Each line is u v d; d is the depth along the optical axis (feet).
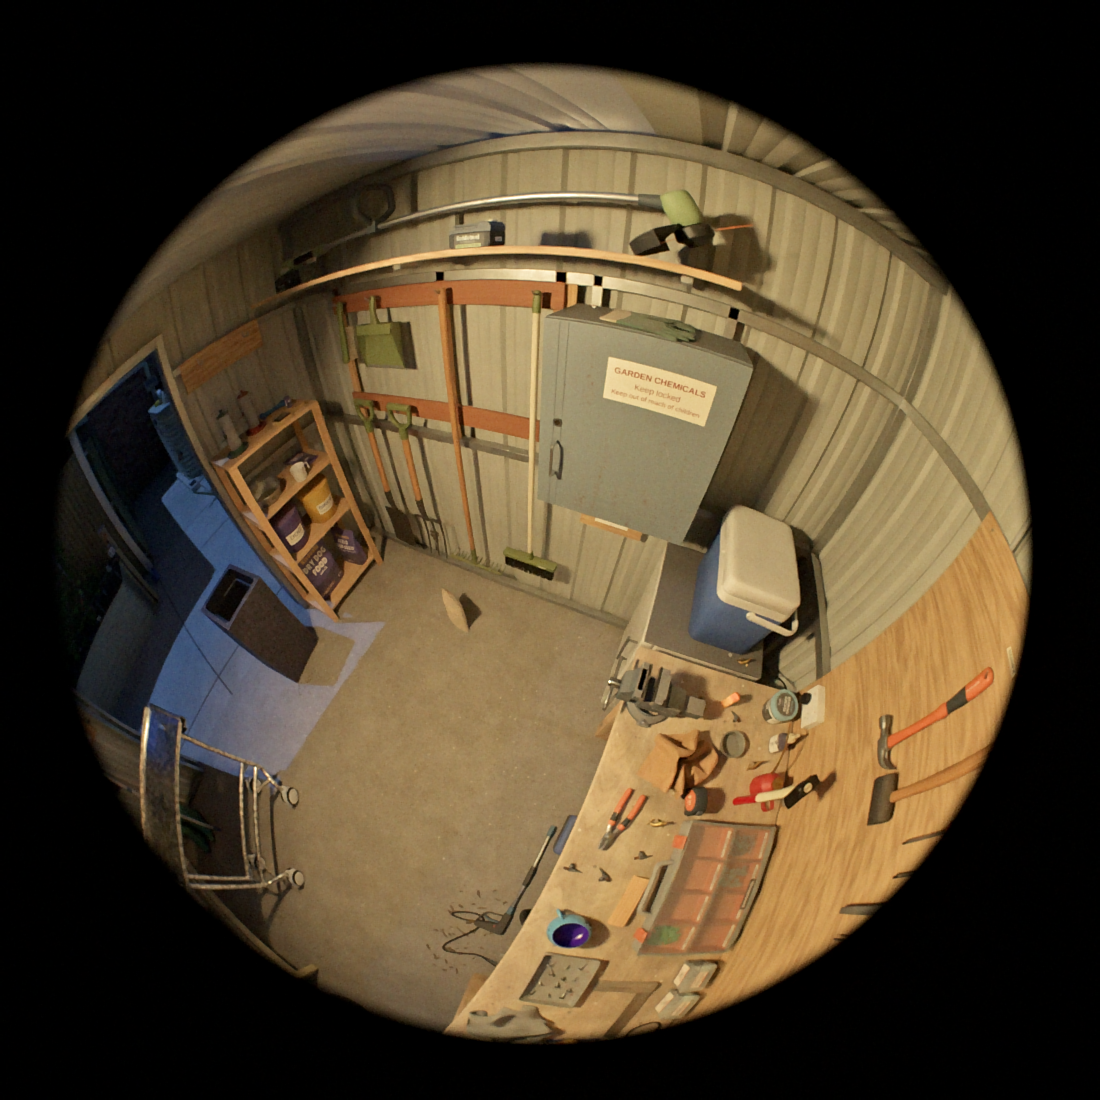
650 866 1.965
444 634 6.503
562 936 1.520
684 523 3.211
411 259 2.013
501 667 6.133
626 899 1.730
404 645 6.292
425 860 3.781
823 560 3.523
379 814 4.198
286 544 4.997
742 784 2.378
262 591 4.484
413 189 2.212
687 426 2.505
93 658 2.728
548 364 2.588
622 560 5.588
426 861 3.771
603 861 2.027
